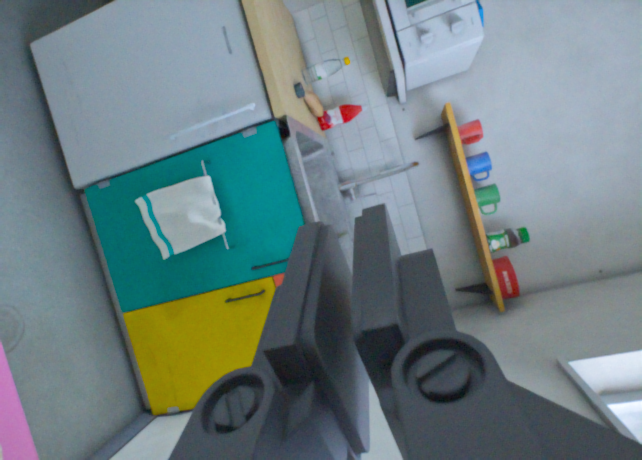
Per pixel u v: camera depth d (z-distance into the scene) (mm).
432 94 1649
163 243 1293
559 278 1613
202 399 55
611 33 1479
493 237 1532
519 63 1561
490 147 1619
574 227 1580
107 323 1465
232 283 1309
